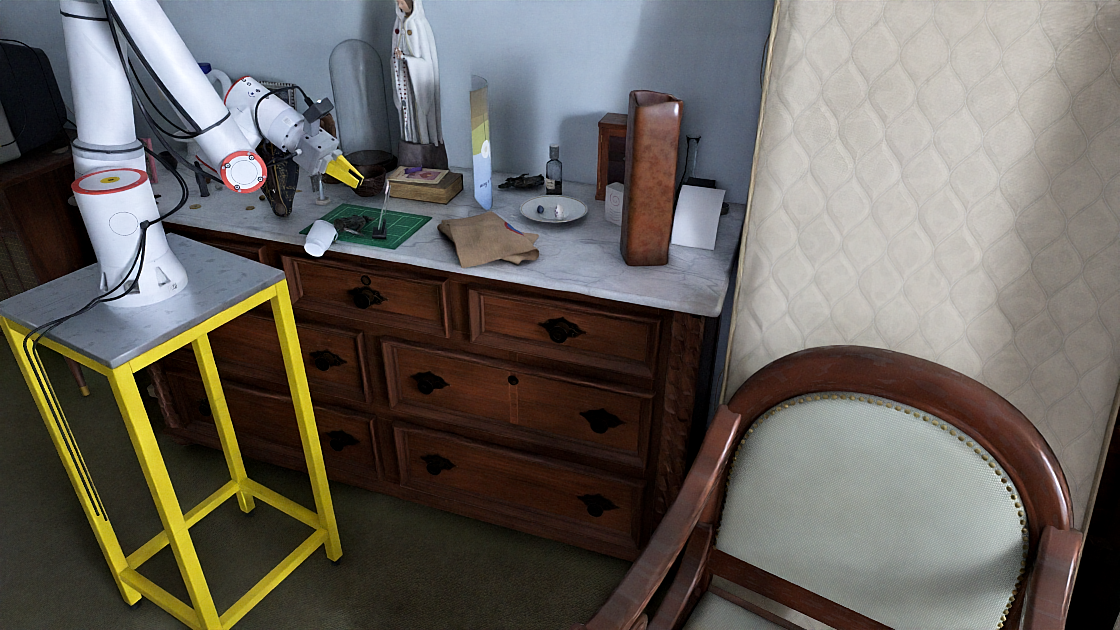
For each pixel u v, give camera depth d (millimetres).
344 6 1921
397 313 1702
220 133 1307
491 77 1885
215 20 2069
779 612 1564
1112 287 1307
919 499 1068
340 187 1886
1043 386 1371
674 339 1484
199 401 2113
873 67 1324
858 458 1099
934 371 1043
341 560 1876
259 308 1848
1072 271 1318
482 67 1879
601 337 1550
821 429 1120
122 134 1351
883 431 1075
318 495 1738
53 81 2259
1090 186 1279
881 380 1075
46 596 1788
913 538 1088
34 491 2082
